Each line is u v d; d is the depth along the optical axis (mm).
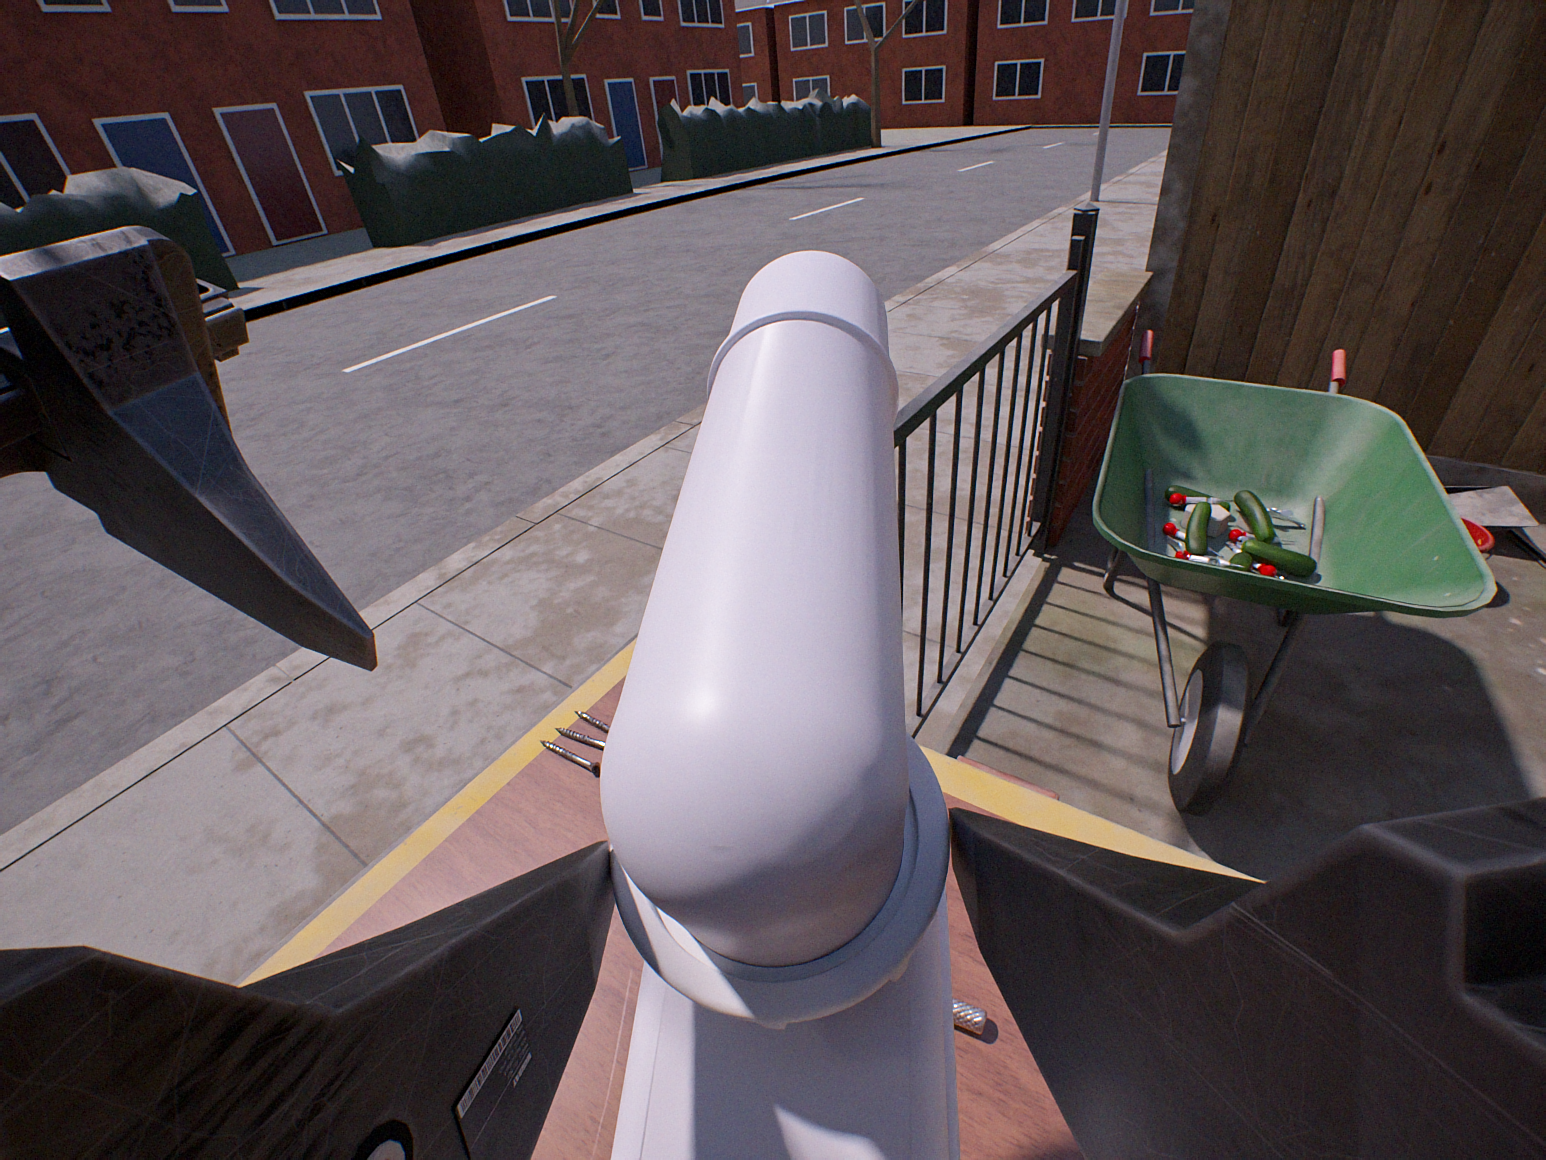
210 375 130
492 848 298
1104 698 1545
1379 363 2009
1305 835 1221
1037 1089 210
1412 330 1915
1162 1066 53
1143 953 55
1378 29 1622
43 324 92
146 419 101
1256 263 2049
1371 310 1952
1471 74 1569
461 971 63
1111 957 60
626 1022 236
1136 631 1718
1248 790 1312
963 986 239
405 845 305
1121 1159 60
